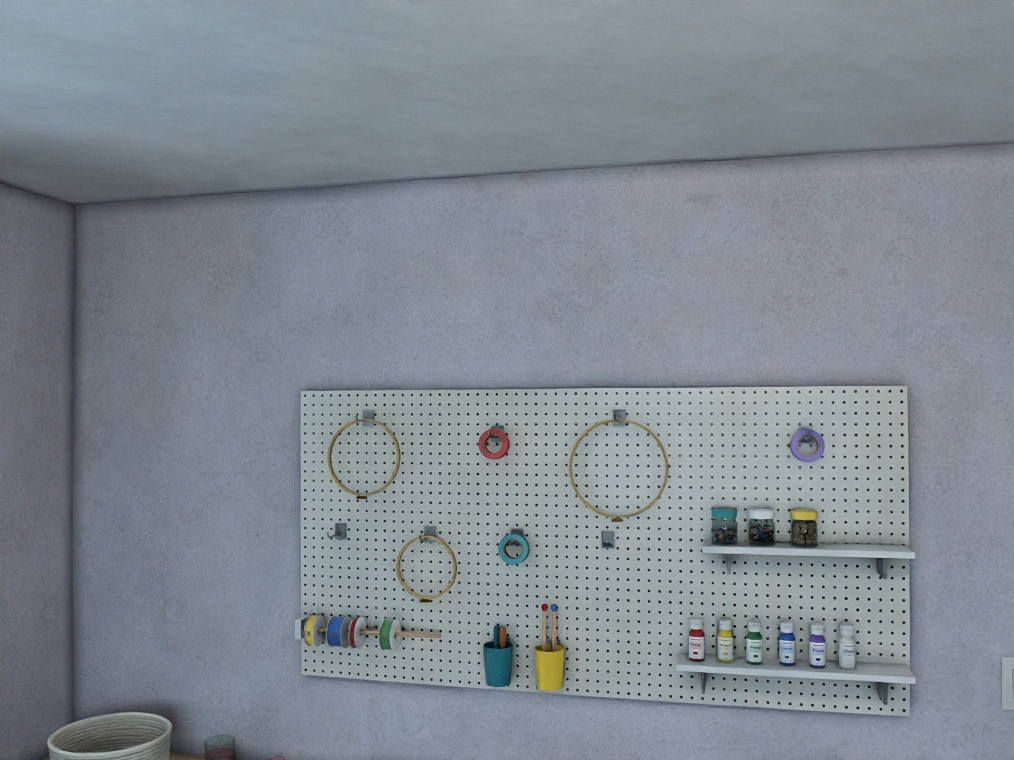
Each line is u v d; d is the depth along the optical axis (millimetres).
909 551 1912
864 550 1932
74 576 2549
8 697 2303
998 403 1986
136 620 2496
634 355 2183
